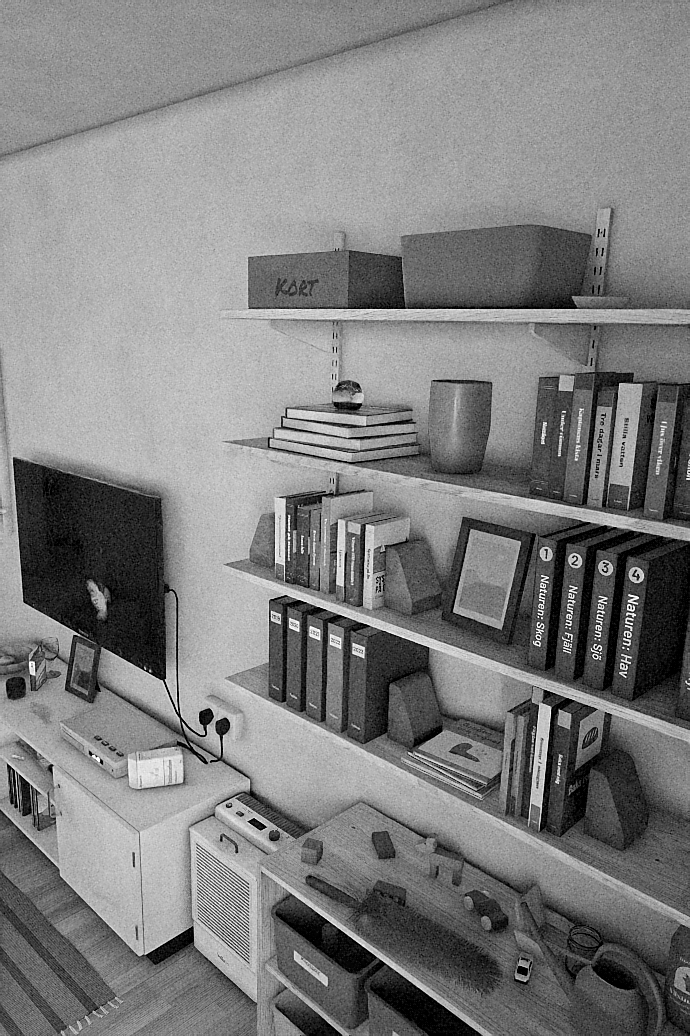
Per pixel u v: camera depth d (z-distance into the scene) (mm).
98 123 2445
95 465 2837
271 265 1675
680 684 1199
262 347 2107
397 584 1625
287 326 1780
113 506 2491
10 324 3142
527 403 1576
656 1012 1457
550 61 1436
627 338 1415
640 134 1345
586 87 1397
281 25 1618
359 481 1933
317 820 2254
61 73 1966
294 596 1762
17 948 2344
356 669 1681
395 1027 1601
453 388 1460
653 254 1361
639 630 1231
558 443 1279
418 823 1972
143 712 2832
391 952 1581
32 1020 2104
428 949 1515
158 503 2325
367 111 1743
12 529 3425
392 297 1637
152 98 2161
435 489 1437
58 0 1522
